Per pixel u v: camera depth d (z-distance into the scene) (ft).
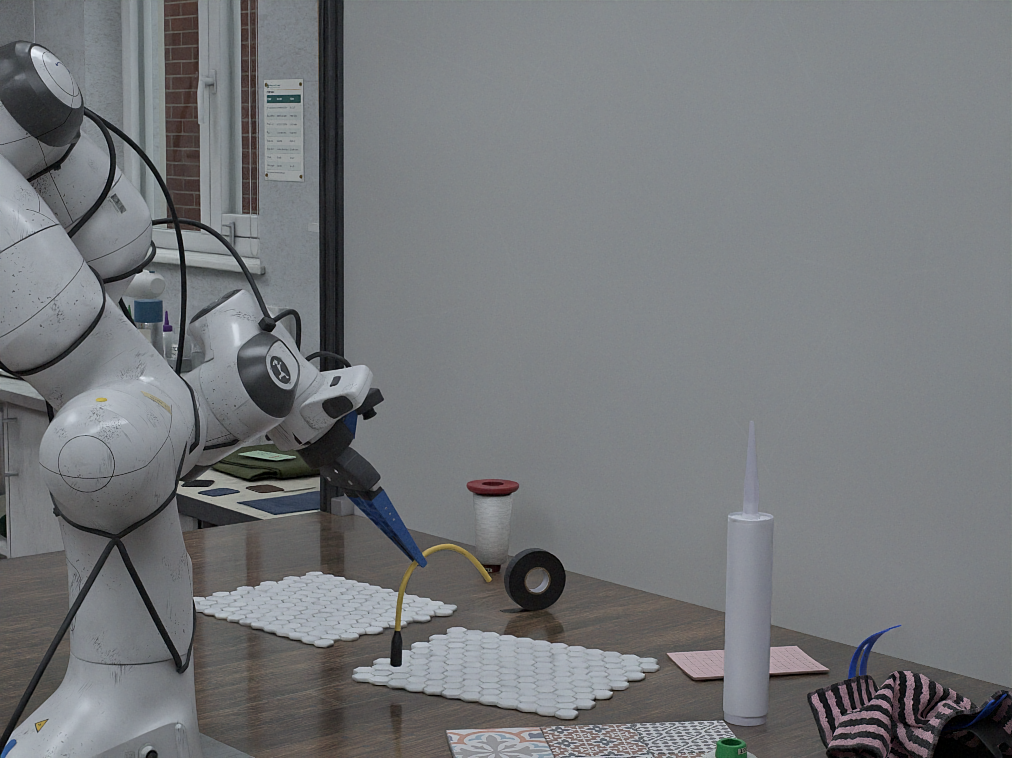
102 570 5.381
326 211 9.990
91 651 5.455
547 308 8.881
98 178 5.987
